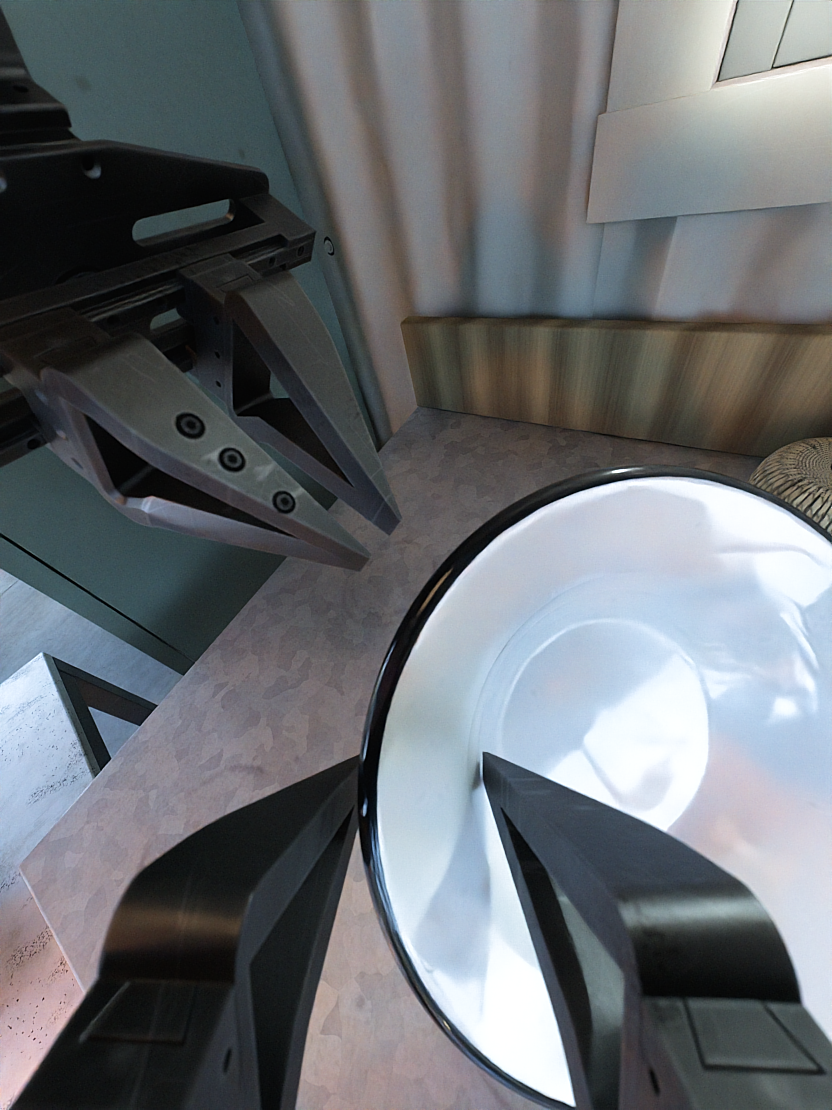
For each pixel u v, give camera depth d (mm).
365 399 598
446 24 271
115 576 367
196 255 117
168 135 302
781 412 300
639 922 52
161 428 85
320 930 84
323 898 90
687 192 261
